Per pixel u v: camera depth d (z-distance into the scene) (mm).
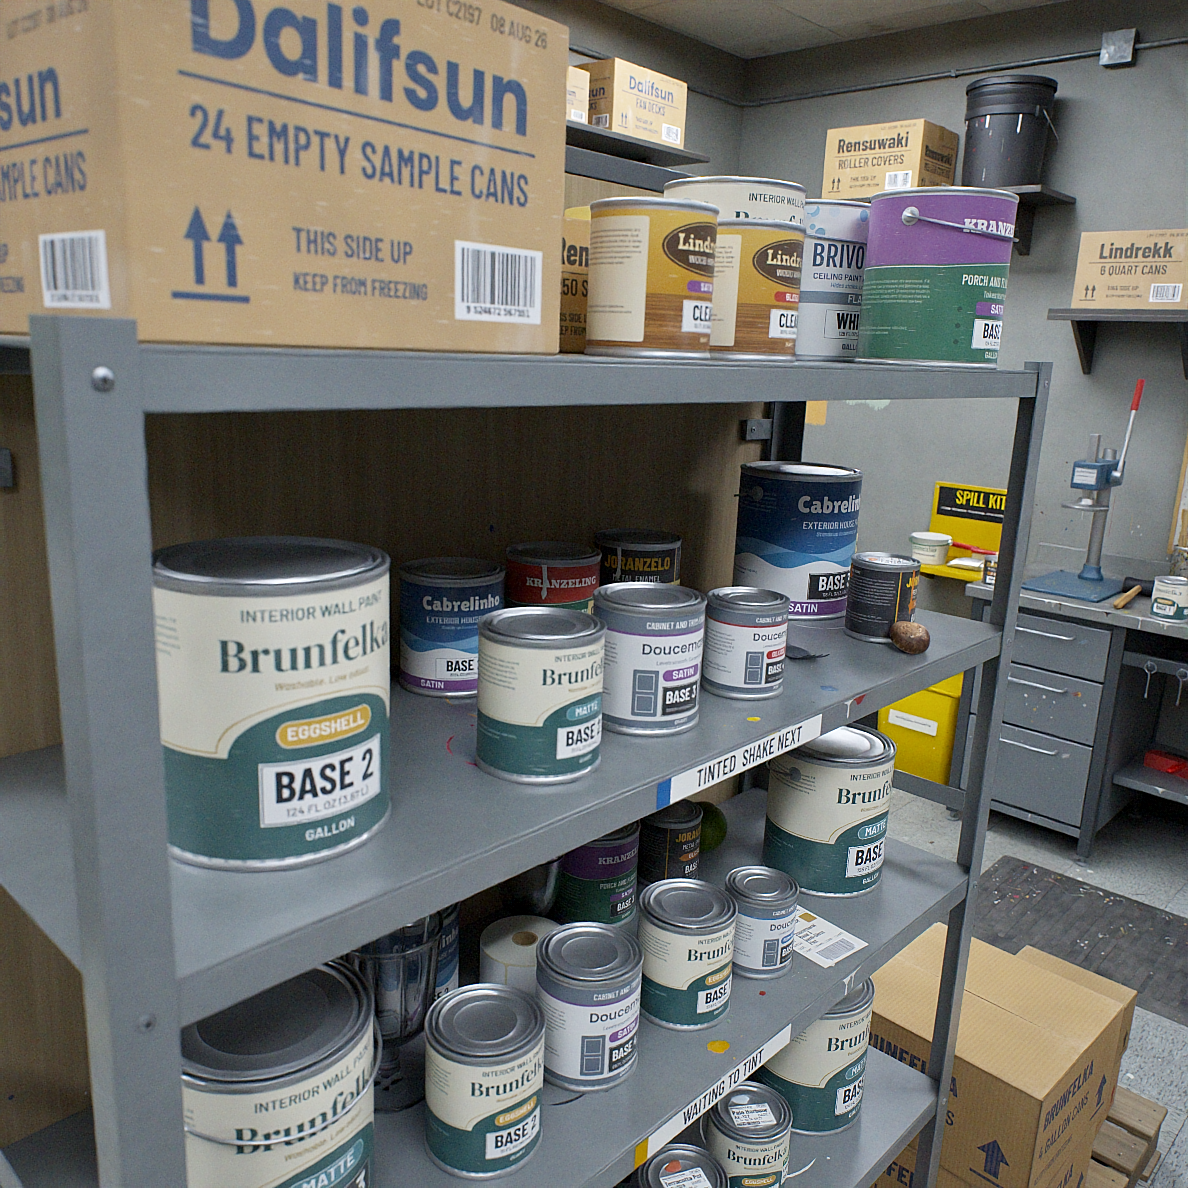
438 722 964
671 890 1156
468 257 676
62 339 461
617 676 946
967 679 3635
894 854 1517
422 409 1108
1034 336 3921
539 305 733
